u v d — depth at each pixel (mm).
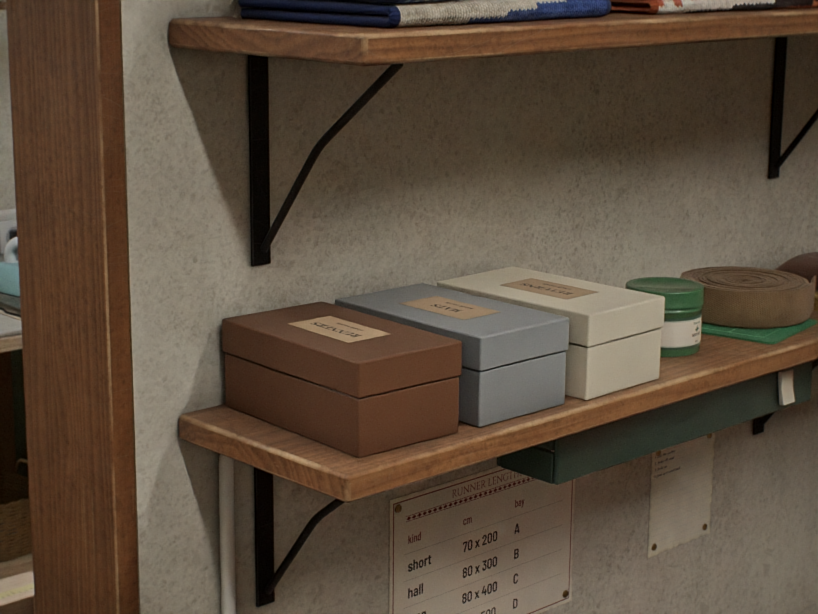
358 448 1390
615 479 1998
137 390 1481
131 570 1511
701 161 2008
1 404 4497
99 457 1490
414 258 1695
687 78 1960
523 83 1763
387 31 1280
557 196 1834
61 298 1496
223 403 1553
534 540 1909
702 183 2017
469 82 1706
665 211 1975
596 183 1877
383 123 1633
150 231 1461
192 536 1554
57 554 1574
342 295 1634
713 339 1804
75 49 1416
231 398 1528
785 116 2115
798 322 1857
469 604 1848
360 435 1388
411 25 1324
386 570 1746
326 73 1570
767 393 1821
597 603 2016
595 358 1564
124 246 1444
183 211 1482
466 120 1713
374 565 1732
